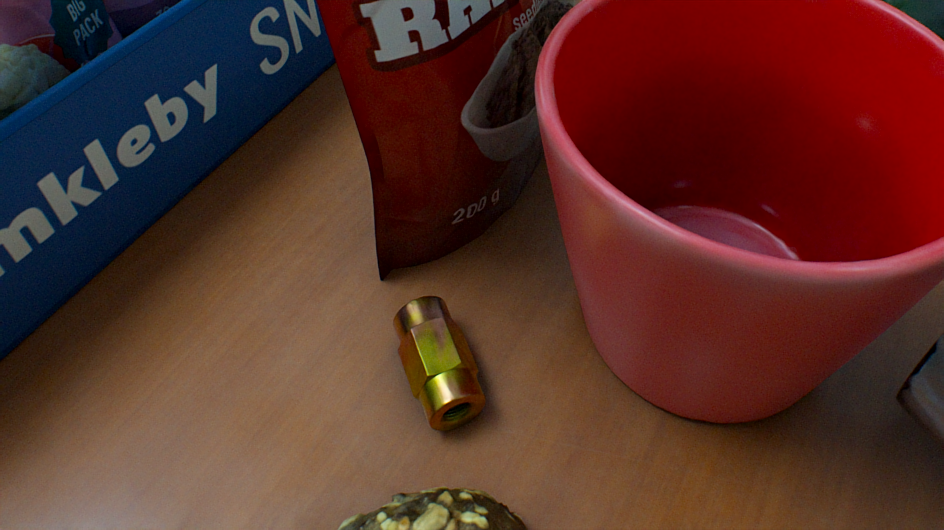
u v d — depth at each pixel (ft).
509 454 0.686
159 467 0.675
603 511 0.652
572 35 0.652
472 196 0.805
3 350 0.746
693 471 0.677
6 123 0.675
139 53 0.777
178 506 0.651
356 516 0.594
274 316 0.789
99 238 0.807
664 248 0.493
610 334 0.665
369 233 0.869
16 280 0.732
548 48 0.624
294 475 0.671
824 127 0.748
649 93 0.772
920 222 0.619
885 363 0.756
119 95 0.771
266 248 0.852
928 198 0.619
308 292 0.810
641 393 0.711
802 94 0.751
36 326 0.772
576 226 0.582
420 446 0.691
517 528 0.600
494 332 0.777
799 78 0.745
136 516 0.645
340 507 0.652
